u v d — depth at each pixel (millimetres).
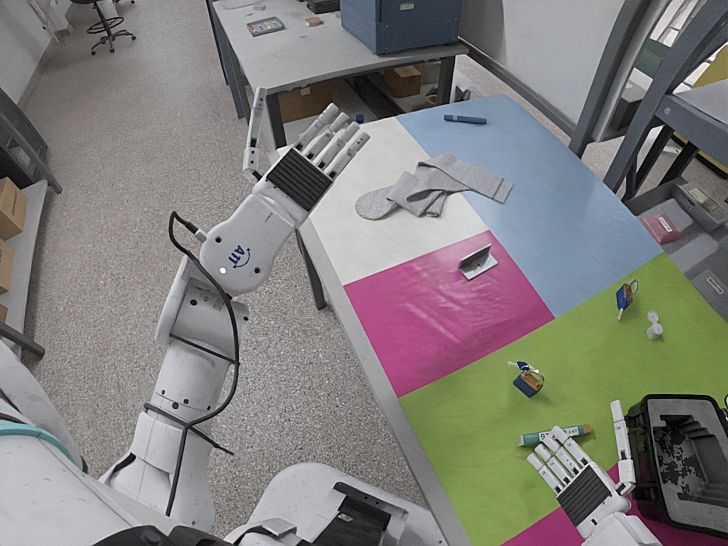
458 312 720
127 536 85
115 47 3665
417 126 1046
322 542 498
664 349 647
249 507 1177
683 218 1087
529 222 841
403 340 693
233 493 1204
